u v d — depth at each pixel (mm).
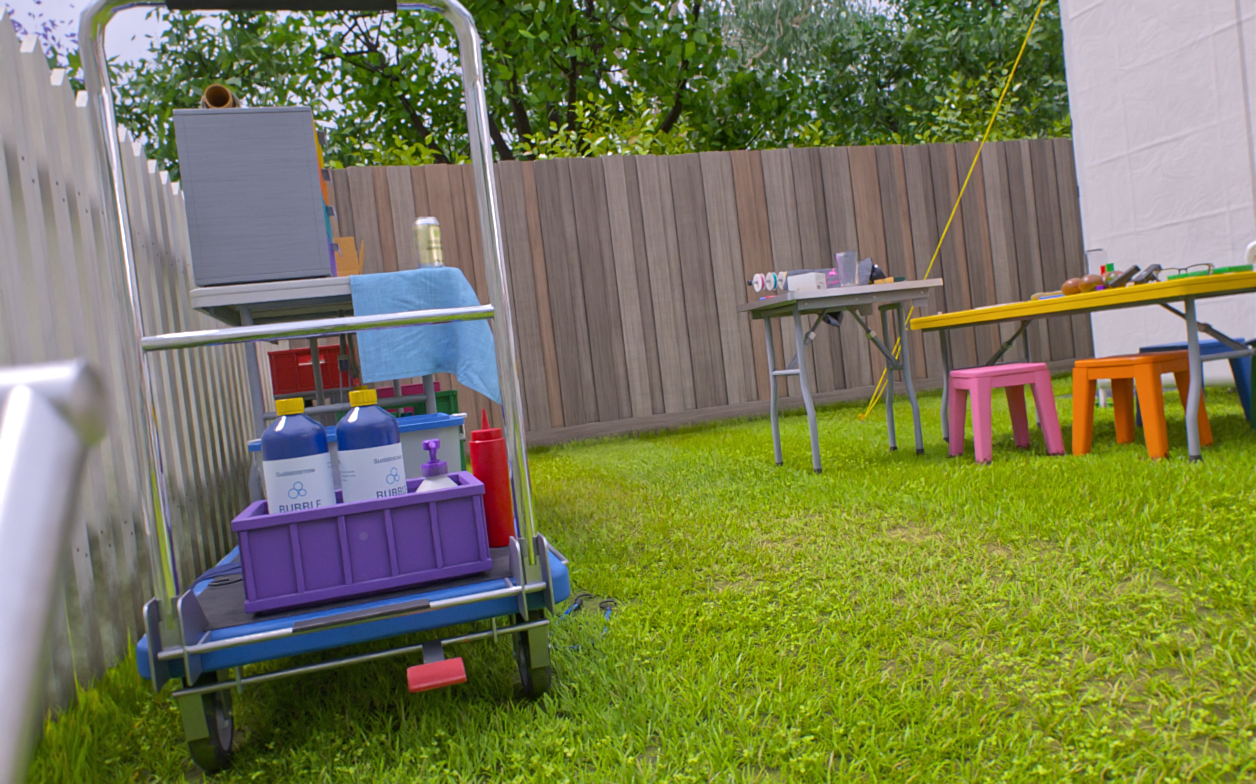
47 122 1350
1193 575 1332
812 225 5397
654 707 1054
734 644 1239
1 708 142
